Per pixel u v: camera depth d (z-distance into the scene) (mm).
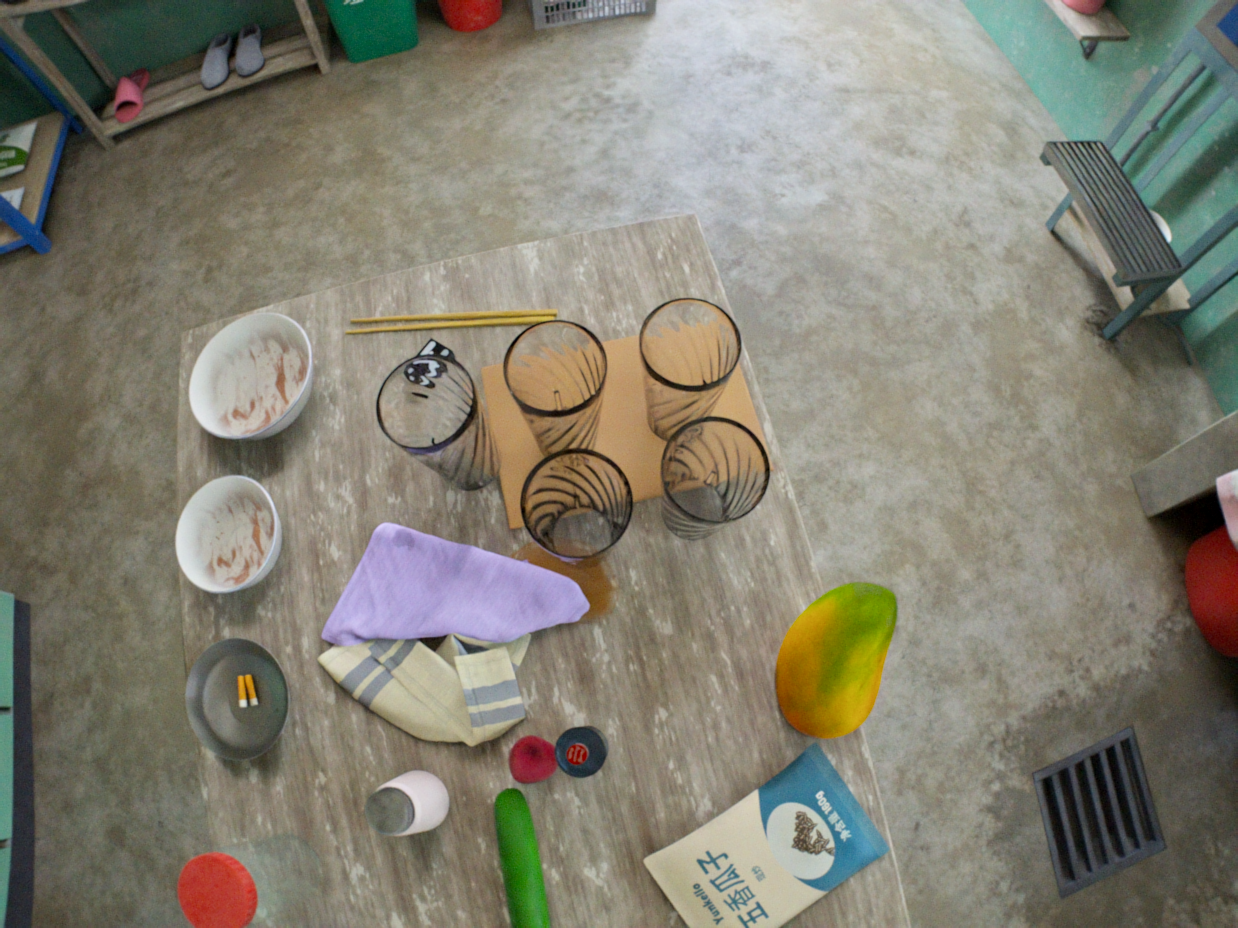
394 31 1905
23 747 1245
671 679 651
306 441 734
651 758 627
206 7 1829
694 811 609
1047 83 1895
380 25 1865
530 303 790
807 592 679
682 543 696
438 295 795
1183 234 1558
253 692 633
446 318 781
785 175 1793
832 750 627
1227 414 1551
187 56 1970
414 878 585
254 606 672
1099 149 1422
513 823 575
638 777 621
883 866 586
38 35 1719
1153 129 1526
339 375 761
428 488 716
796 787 592
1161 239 1323
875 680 566
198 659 618
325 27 1972
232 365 743
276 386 753
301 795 609
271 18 1961
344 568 687
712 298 792
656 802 613
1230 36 1053
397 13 1841
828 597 590
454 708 622
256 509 693
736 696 646
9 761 1168
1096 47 1641
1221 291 1483
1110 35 1507
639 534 699
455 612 652
